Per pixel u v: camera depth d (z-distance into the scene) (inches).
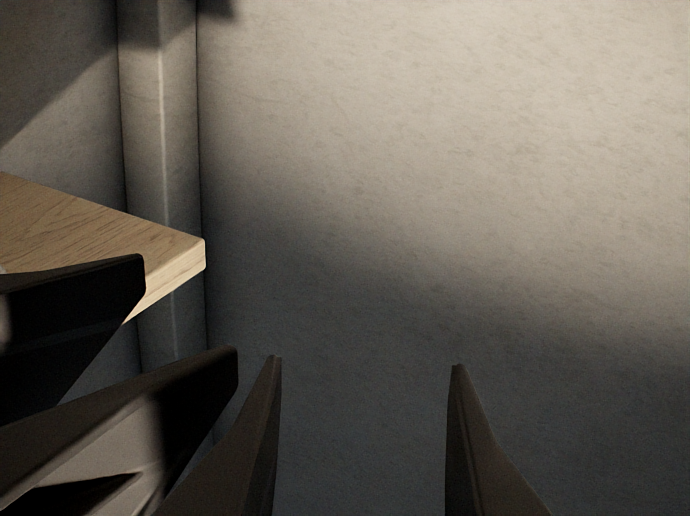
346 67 27.38
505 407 29.49
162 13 27.74
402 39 26.03
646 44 22.41
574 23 23.21
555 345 27.57
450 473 7.92
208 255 33.57
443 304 29.11
